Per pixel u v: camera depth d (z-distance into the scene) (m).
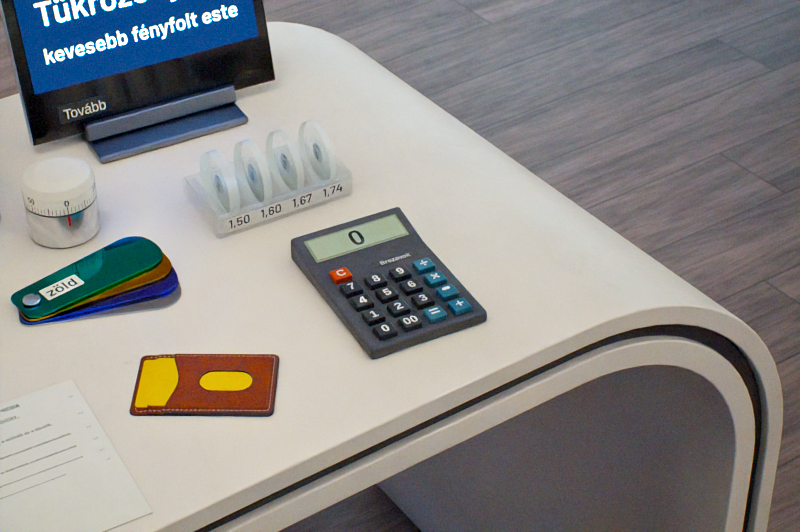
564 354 1.266
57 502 1.127
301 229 1.389
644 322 1.304
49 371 1.245
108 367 1.246
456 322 1.261
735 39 3.157
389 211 1.369
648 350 1.326
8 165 1.488
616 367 1.312
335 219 1.399
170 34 1.516
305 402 1.205
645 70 3.073
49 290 1.313
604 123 2.923
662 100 2.981
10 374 1.244
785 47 3.123
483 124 2.936
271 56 1.568
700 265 2.566
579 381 1.294
